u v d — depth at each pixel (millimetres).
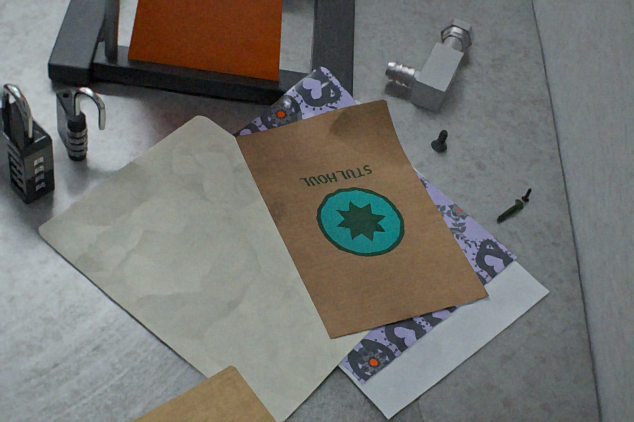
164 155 822
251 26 826
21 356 677
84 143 790
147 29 832
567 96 932
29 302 707
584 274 826
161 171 810
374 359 728
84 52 855
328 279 766
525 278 808
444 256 805
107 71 856
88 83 856
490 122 928
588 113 870
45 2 925
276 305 743
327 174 840
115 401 669
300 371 711
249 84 866
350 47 924
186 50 849
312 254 779
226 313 732
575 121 901
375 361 727
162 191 796
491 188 871
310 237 791
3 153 745
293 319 737
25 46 881
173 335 710
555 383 747
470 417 714
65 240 746
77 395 667
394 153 869
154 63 862
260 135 852
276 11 813
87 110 843
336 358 721
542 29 1039
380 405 704
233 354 710
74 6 893
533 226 851
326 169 844
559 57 971
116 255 748
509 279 805
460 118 924
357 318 747
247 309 738
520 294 797
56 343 690
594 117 853
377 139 871
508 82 973
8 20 900
